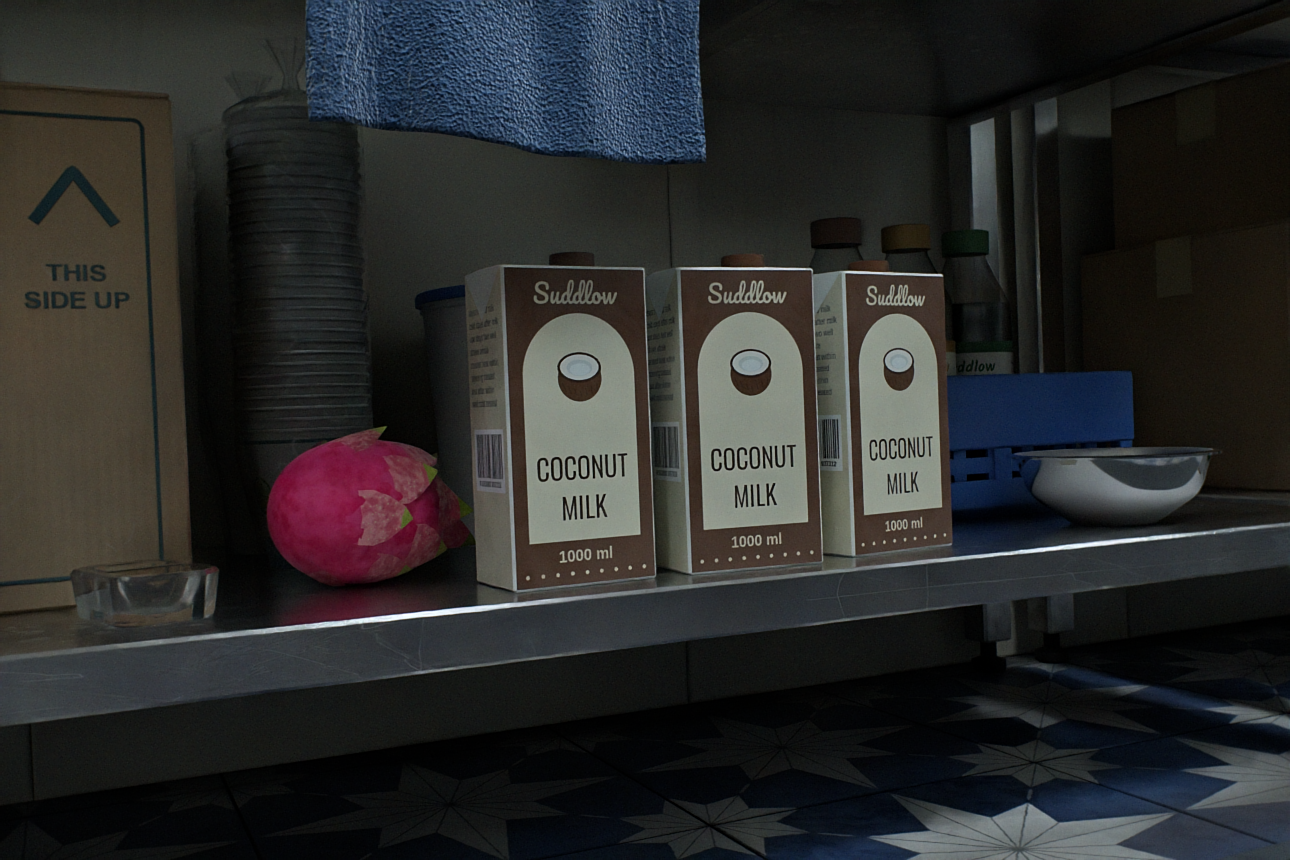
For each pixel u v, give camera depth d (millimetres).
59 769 1042
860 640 1375
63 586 723
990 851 837
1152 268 1350
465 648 665
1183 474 913
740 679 1312
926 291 855
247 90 1105
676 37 706
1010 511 1077
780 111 1333
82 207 728
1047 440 1077
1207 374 1288
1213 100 1307
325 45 621
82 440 728
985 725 1160
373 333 1151
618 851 864
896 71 1107
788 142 1337
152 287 745
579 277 733
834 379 826
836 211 1362
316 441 855
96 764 1054
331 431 864
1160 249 1338
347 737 1142
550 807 967
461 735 1186
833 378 827
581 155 677
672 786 1009
